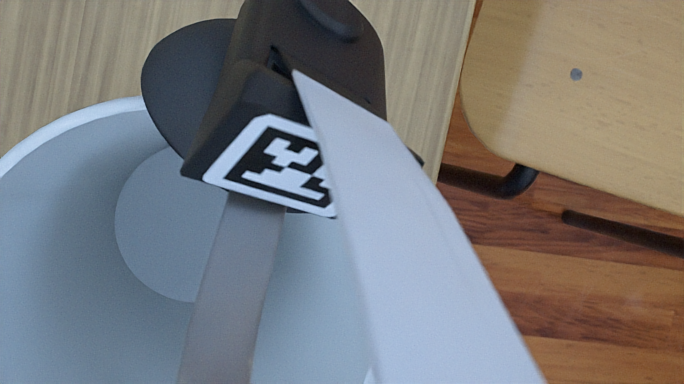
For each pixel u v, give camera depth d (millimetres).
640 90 562
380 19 234
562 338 1073
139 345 189
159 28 223
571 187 1046
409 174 63
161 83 104
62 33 219
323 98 72
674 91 567
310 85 75
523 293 1054
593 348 1083
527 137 552
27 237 150
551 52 547
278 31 94
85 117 118
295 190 86
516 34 551
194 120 101
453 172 697
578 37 549
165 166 223
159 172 223
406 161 68
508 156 553
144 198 223
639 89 562
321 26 101
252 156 80
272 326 191
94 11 220
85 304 183
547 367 1075
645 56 560
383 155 64
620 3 551
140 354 185
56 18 218
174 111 102
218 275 82
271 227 90
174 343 198
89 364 166
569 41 548
